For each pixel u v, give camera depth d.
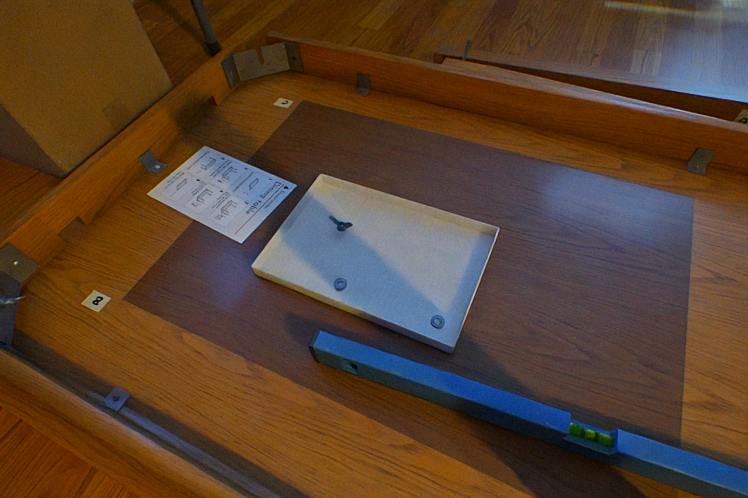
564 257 0.570
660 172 0.651
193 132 0.776
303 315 0.541
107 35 0.721
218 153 0.736
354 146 0.727
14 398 0.499
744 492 0.360
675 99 0.732
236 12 1.095
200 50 0.992
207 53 0.982
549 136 0.714
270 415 0.470
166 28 1.066
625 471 0.419
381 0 1.088
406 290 0.552
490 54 0.840
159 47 1.011
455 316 0.526
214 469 0.441
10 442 0.491
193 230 0.636
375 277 0.566
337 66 0.813
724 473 0.368
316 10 1.076
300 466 0.438
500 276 0.558
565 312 0.523
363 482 0.426
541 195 0.637
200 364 0.510
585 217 0.608
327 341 0.462
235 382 0.495
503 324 0.518
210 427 0.466
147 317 0.553
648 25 0.944
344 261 0.584
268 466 0.440
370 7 1.069
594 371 0.478
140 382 0.501
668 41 0.902
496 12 1.017
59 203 0.602
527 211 0.621
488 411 0.422
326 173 0.692
